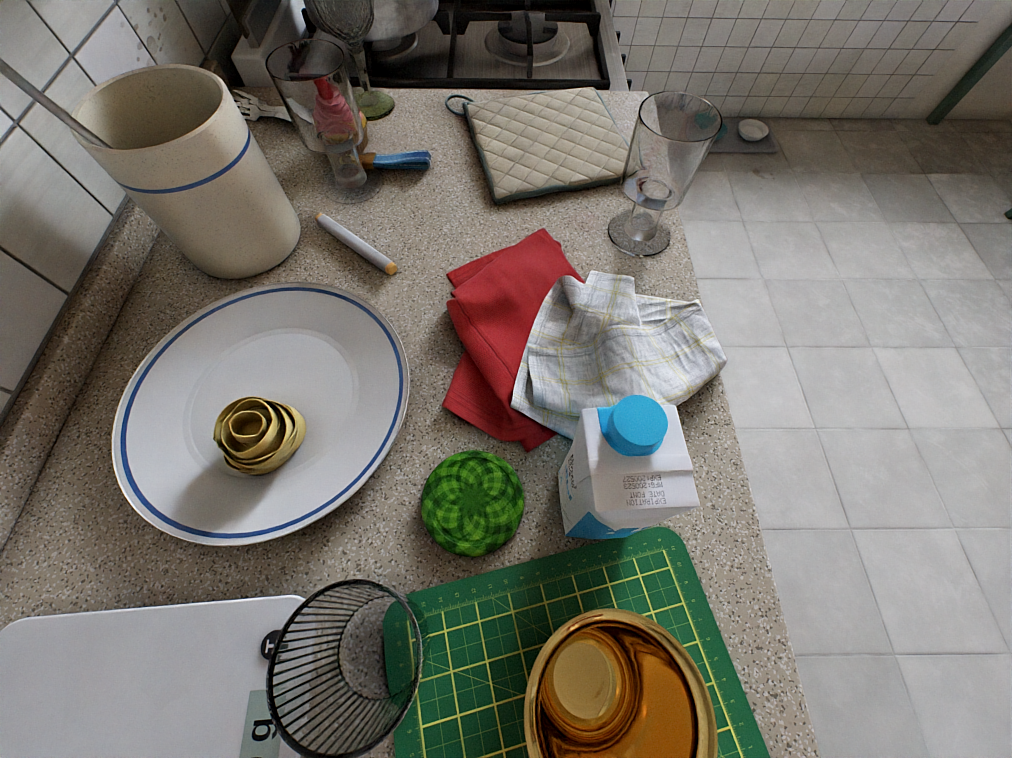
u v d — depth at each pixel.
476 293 0.424
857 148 1.977
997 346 1.497
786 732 0.290
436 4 0.647
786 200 1.814
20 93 0.354
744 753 0.283
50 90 0.378
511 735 0.285
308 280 0.458
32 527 0.342
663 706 0.240
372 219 0.500
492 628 0.313
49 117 0.377
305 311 0.425
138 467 0.349
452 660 0.303
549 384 0.387
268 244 0.438
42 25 0.371
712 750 0.197
